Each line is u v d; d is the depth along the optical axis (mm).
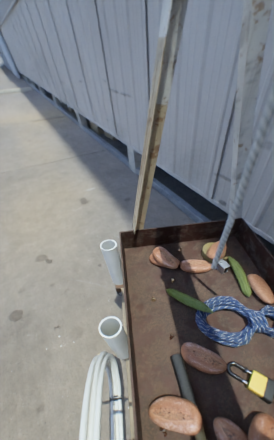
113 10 1727
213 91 1210
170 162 1930
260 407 566
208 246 954
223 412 562
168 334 712
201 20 1110
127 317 641
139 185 770
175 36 477
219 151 1331
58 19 2953
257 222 1312
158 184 2400
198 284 850
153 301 802
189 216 2051
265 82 943
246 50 512
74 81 3487
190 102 1401
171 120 1658
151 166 712
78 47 2728
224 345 677
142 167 709
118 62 2006
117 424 775
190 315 757
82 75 2998
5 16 7008
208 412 563
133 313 775
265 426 505
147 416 564
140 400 588
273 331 661
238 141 680
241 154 715
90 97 3125
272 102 241
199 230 982
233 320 735
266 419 520
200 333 709
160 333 716
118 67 2044
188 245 1013
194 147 1548
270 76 918
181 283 858
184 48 1270
